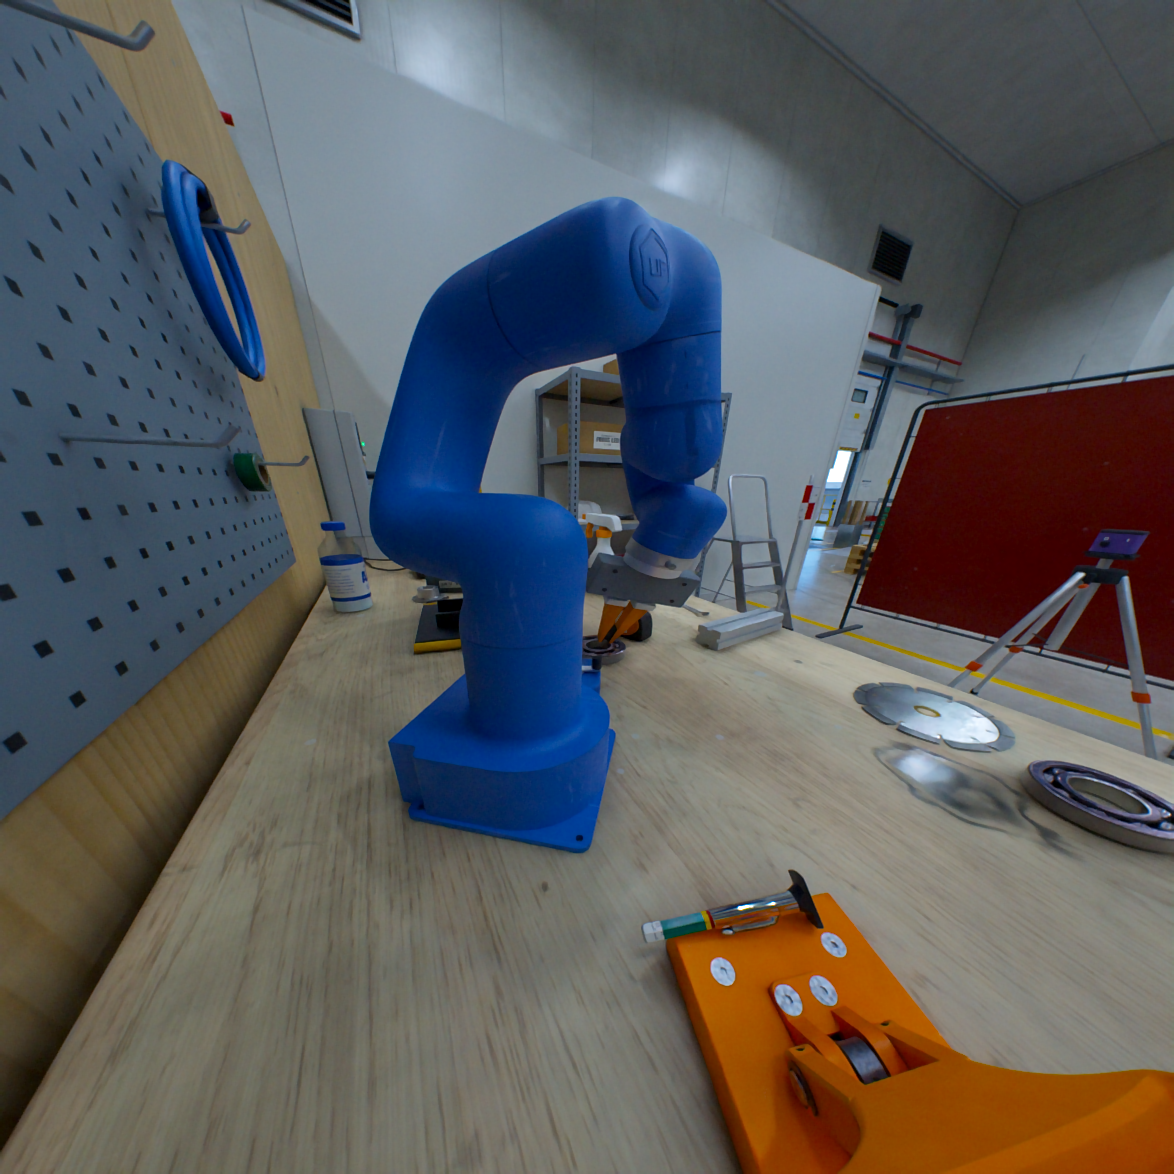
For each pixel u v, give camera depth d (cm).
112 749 23.4
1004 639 130.7
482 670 22.6
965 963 18.5
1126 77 601.1
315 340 150.8
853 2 514.3
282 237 136.6
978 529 184.6
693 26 487.5
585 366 199.8
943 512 195.0
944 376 945.1
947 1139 9.2
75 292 24.5
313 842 24.3
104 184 30.1
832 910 19.2
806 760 32.4
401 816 26.3
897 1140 9.4
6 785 15.2
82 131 28.6
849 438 916.6
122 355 28.1
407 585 87.6
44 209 23.2
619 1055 15.4
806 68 565.1
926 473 198.0
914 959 18.7
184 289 41.2
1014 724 37.9
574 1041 15.7
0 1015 15.5
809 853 24.1
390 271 152.6
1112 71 592.5
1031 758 33.1
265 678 48.5
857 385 858.8
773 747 34.0
